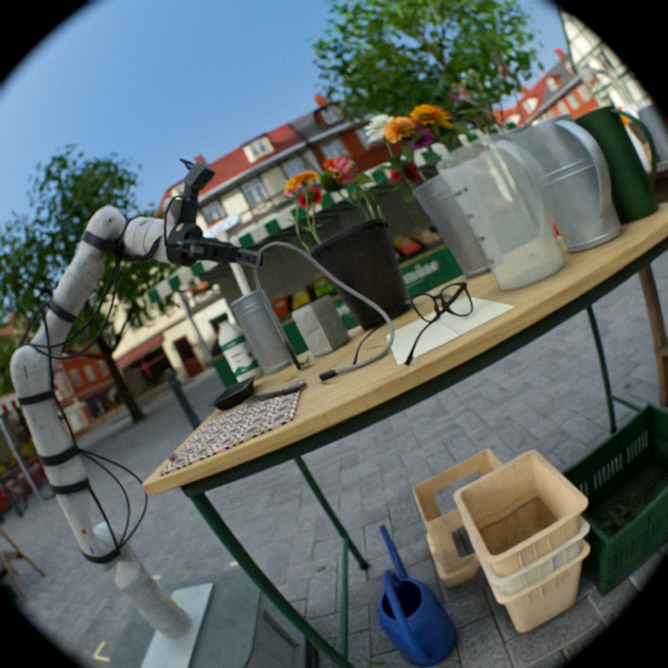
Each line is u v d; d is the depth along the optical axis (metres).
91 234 0.568
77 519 0.552
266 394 0.617
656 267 1.892
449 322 0.524
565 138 0.429
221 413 0.718
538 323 0.418
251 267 8.762
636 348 1.297
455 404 1.989
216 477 0.468
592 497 0.729
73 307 0.580
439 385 0.435
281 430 0.423
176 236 0.556
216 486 0.470
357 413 0.414
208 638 0.598
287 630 0.721
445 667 0.539
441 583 0.842
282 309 6.514
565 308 0.413
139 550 1.834
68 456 0.557
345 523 1.401
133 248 0.587
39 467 7.061
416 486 0.997
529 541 0.458
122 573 0.618
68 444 0.567
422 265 6.086
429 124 0.753
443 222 0.818
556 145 0.441
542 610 0.497
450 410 1.952
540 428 1.302
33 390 0.512
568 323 2.102
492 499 0.696
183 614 0.655
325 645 0.528
